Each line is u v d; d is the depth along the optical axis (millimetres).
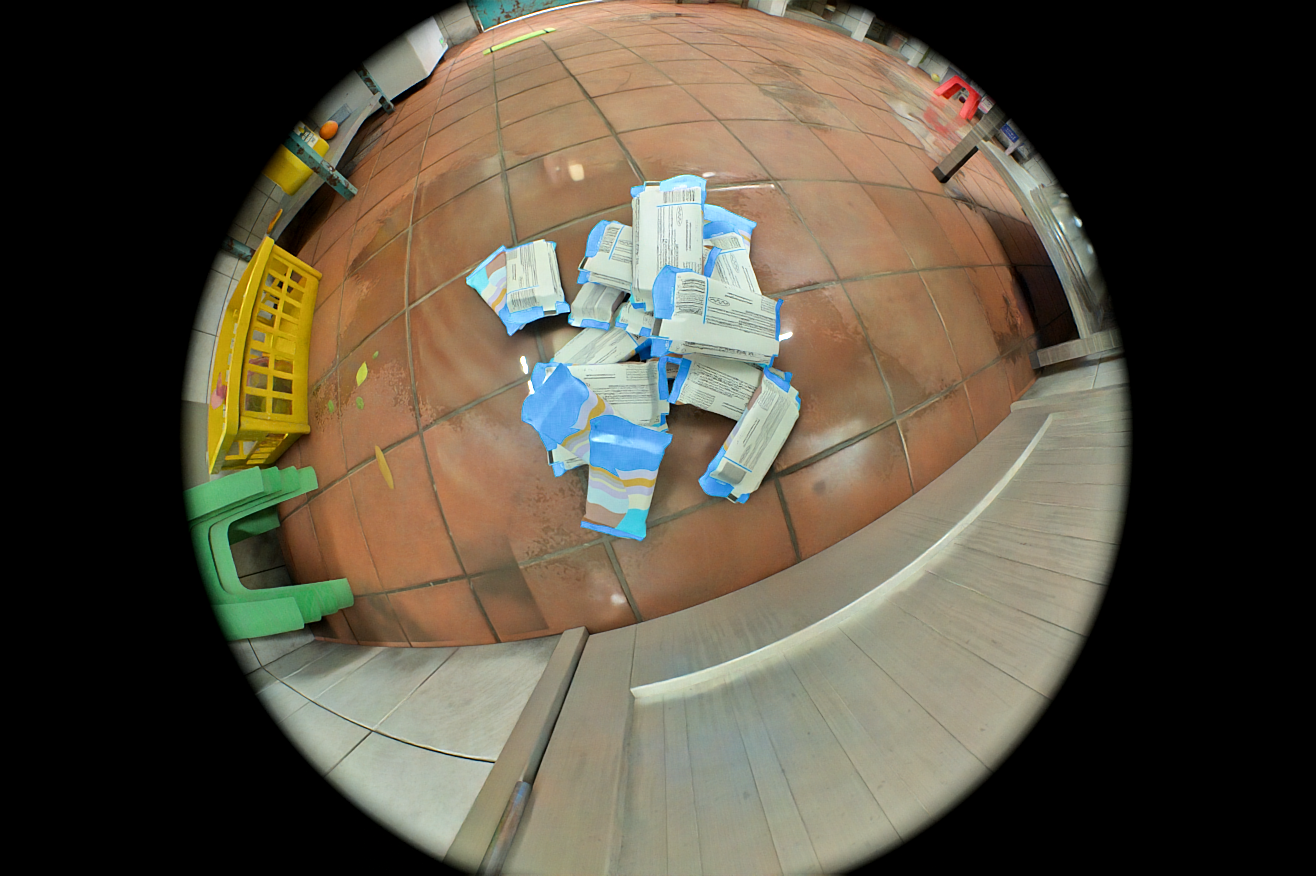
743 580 312
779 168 339
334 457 320
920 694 84
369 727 108
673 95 352
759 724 125
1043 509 117
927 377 322
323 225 351
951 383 322
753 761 98
